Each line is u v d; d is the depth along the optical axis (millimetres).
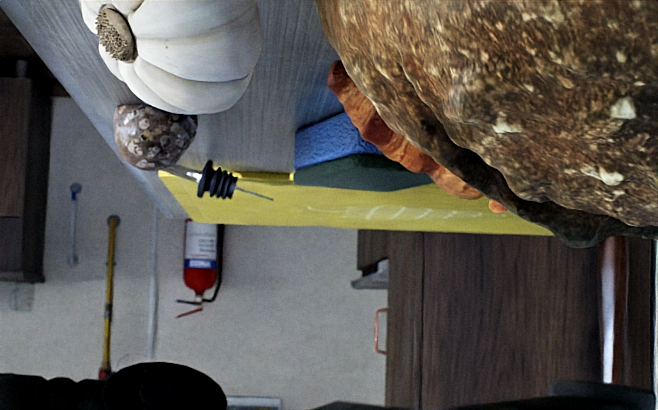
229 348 5198
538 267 2915
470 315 2893
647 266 2932
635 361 2908
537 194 269
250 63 314
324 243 5266
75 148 5236
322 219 1234
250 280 5231
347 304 5248
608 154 248
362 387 5218
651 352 2947
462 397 2874
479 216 1146
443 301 2893
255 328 5213
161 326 5188
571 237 298
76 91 599
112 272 5143
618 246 2547
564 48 227
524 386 2886
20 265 4677
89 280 5187
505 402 111
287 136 723
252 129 701
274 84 566
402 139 501
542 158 259
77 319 5168
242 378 5189
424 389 2870
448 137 282
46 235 5194
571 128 244
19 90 4739
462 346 2885
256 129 701
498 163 266
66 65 537
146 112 621
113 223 5159
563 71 231
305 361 5213
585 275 2920
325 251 5263
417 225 1271
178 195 1042
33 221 4904
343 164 622
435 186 914
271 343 5211
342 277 5257
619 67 226
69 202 5213
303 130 680
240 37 307
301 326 5226
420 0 250
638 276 2928
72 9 438
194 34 303
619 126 238
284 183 924
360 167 612
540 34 229
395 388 3201
